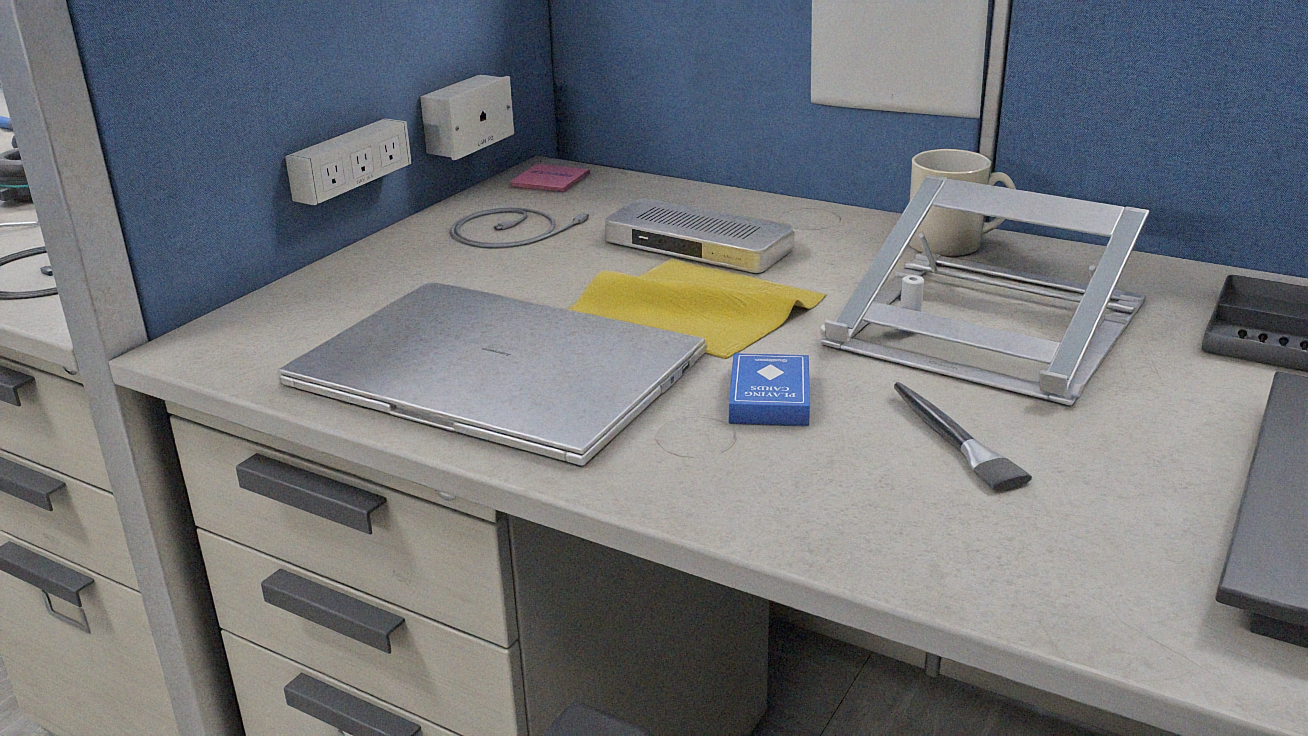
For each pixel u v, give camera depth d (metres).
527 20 1.585
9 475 1.360
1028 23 1.319
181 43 1.131
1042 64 1.329
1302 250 1.272
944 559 0.823
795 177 1.542
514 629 1.060
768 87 1.510
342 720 1.199
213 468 1.178
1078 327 1.040
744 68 1.516
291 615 1.216
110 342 1.131
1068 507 0.874
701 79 1.553
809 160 1.522
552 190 1.526
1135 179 1.329
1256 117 1.243
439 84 1.460
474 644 1.079
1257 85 1.230
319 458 1.082
